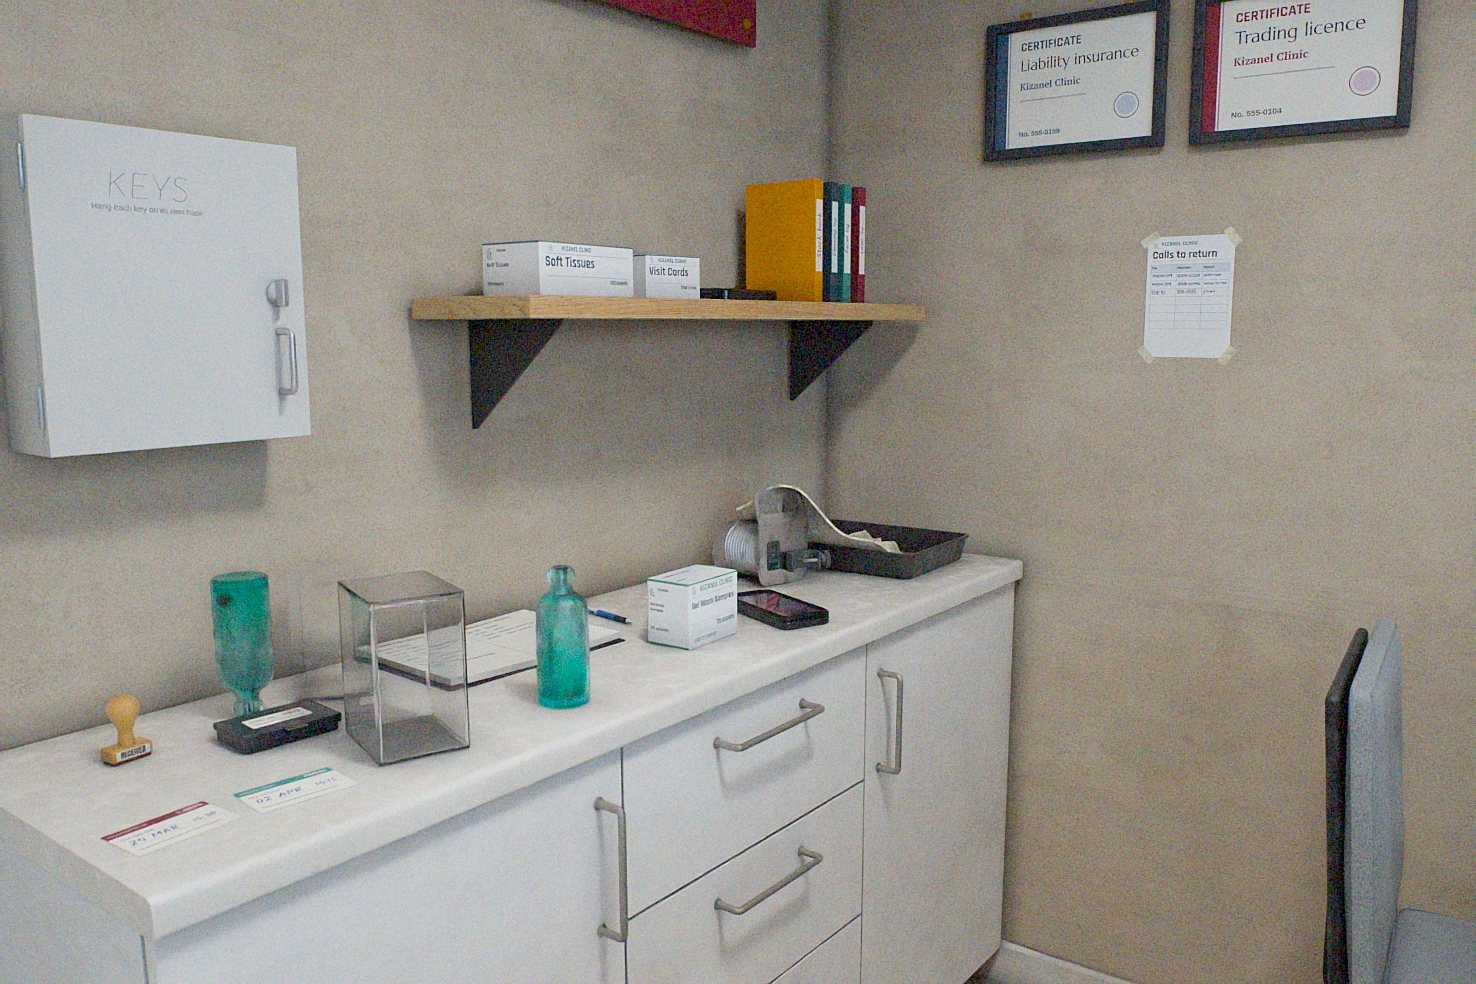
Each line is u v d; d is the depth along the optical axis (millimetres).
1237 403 1977
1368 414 1856
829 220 2068
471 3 1648
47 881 1047
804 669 1643
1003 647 2232
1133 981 2219
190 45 1333
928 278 2305
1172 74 1975
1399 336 1815
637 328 1990
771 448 2340
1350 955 1439
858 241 2146
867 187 2363
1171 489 2064
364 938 1094
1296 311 1902
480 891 1207
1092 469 2148
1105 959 2249
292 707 1313
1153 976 2193
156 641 1367
